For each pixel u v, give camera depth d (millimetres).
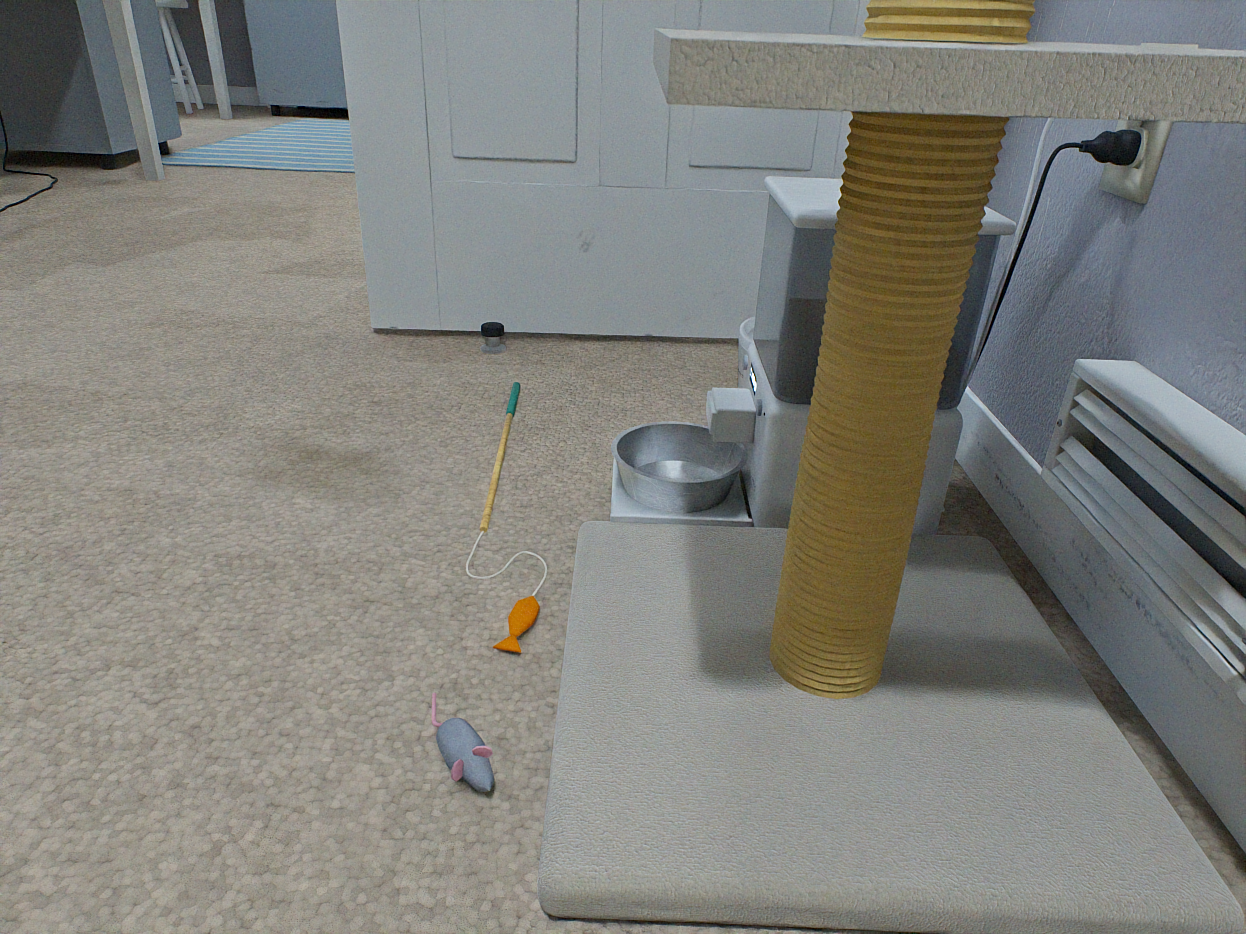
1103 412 662
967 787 547
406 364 1261
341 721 624
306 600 750
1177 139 659
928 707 611
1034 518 840
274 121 3822
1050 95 311
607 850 496
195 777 575
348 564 801
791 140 1244
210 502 892
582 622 682
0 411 1068
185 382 1171
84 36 2390
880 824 519
